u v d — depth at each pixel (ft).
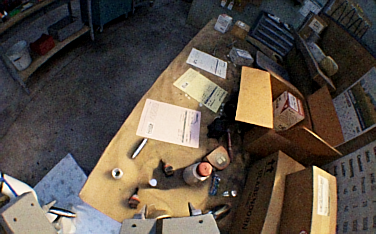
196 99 1.992
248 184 1.517
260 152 1.738
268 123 1.377
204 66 2.401
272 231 0.904
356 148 1.022
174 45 7.154
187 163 1.535
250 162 1.748
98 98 4.595
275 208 1.016
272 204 1.030
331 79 1.777
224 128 1.642
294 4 5.380
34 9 2.269
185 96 1.970
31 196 0.505
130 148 1.443
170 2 10.457
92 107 4.377
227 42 3.127
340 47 1.645
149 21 7.883
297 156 1.546
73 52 5.235
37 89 3.935
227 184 1.530
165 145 1.567
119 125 4.382
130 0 6.543
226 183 1.535
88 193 1.101
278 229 0.921
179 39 7.574
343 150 1.203
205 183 1.478
